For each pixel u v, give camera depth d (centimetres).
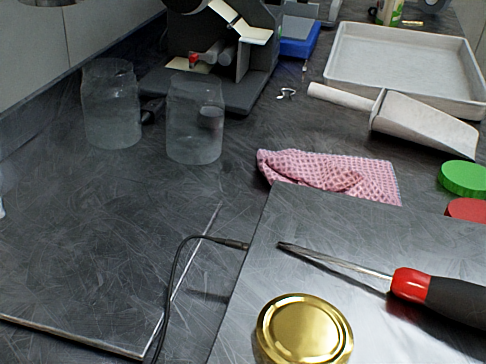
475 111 85.0
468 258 42.1
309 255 40.4
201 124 78.1
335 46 104.0
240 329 34.3
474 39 166.4
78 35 90.7
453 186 66.6
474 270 40.9
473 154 76.1
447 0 142.4
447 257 42.1
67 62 89.1
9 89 75.1
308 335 33.1
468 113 85.6
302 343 32.5
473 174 68.4
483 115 85.2
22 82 77.8
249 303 36.3
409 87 96.9
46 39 81.5
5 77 73.7
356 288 38.3
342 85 89.1
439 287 35.4
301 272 39.4
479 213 60.7
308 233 43.5
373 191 60.5
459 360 33.4
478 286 35.1
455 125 79.5
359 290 38.1
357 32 121.1
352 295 37.7
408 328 35.4
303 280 38.6
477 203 62.5
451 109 86.0
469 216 60.0
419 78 101.4
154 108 78.0
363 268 38.5
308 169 65.2
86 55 95.0
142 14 115.6
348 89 89.3
